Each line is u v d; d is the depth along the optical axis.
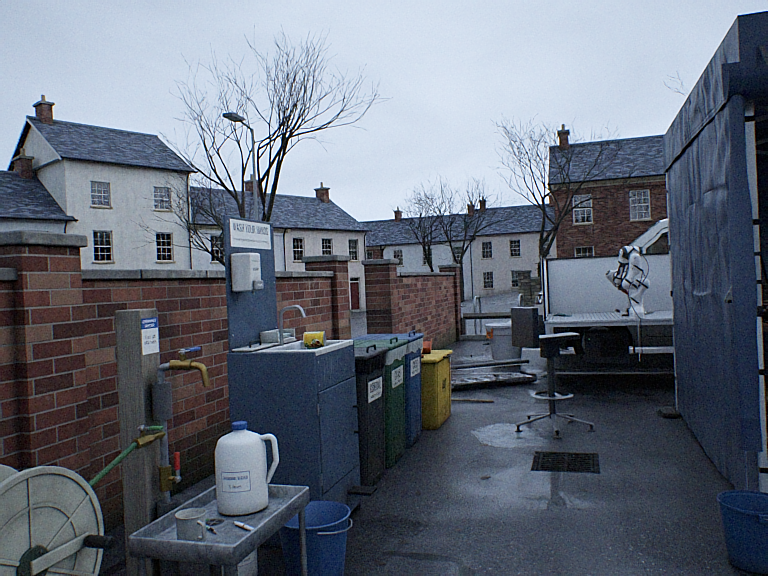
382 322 7.822
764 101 4.536
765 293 3.784
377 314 7.839
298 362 2.817
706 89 3.391
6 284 2.642
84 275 3.024
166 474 2.114
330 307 6.050
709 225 3.513
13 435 2.644
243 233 3.088
